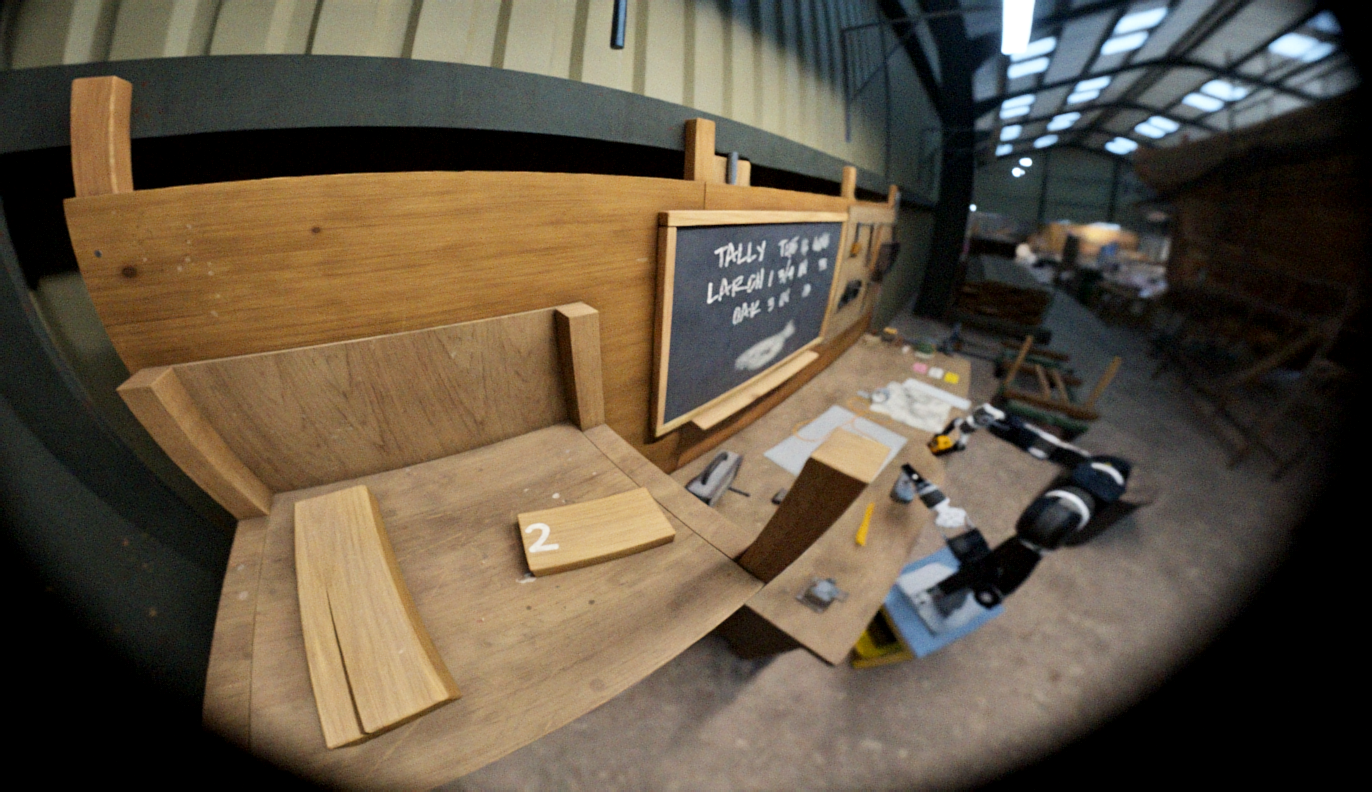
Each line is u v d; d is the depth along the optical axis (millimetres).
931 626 304
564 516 276
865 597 324
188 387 160
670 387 646
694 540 270
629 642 136
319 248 257
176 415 131
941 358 1386
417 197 314
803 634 267
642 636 143
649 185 511
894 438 852
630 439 640
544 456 413
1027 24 473
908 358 1429
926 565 521
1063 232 11727
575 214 445
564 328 439
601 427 496
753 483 736
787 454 848
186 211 156
